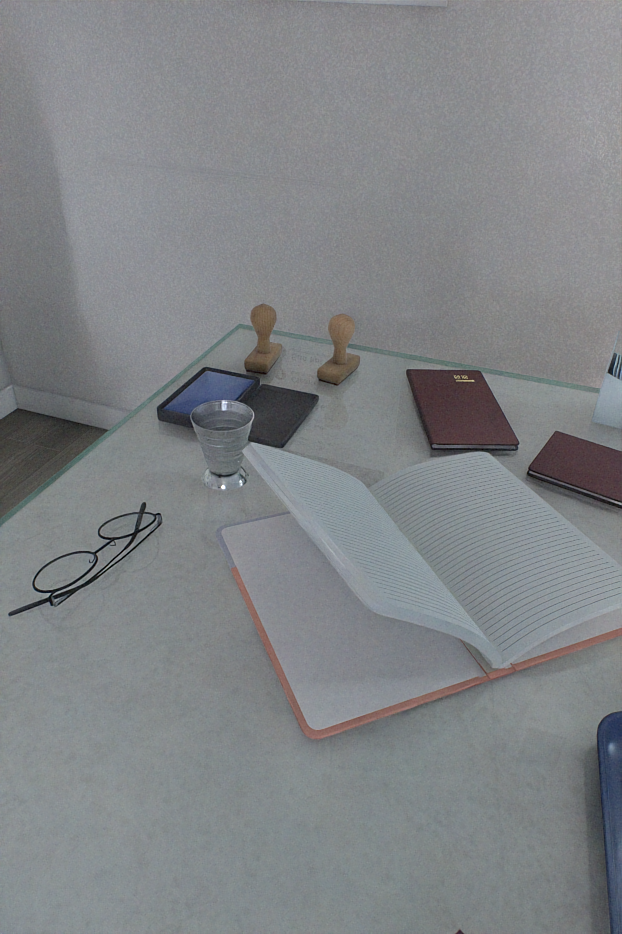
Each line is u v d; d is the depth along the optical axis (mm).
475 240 1699
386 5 1504
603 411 738
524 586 488
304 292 1933
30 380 2495
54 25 1782
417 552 523
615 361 736
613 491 625
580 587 483
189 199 1906
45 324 2329
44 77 1866
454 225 1697
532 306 1735
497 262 1708
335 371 792
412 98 1582
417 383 793
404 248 1770
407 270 1798
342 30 1559
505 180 1605
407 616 383
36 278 2239
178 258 2016
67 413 2496
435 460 625
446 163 1630
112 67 1787
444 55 1516
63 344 2348
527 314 1750
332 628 480
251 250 1922
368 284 1855
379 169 1690
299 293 1940
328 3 1541
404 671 451
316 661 455
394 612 377
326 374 795
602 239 1599
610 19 1384
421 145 1628
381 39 1542
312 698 431
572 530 540
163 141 1844
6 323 2389
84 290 2197
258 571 526
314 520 438
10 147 2017
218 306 2055
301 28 1586
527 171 1579
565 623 458
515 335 1789
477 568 510
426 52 1525
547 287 1698
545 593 481
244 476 629
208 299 2054
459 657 463
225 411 624
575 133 1507
